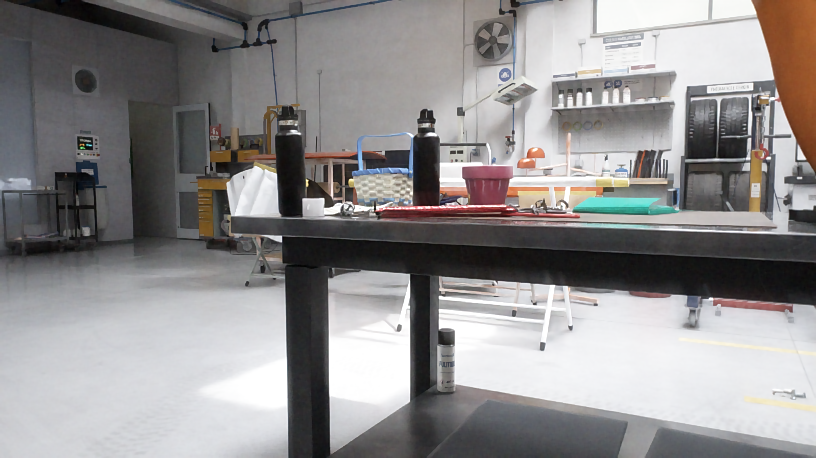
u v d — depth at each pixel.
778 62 1.212
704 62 5.991
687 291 1.065
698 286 1.056
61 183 7.961
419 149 1.557
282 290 4.802
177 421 2.129
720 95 5.944
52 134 7.832
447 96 7.355
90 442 1.956
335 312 3.963
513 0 6.747
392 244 1.351
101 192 8.472
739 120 5.328
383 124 7.818
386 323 3.643
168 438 1.986
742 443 1.603
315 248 1.456
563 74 6.478
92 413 2.206
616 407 2.257
